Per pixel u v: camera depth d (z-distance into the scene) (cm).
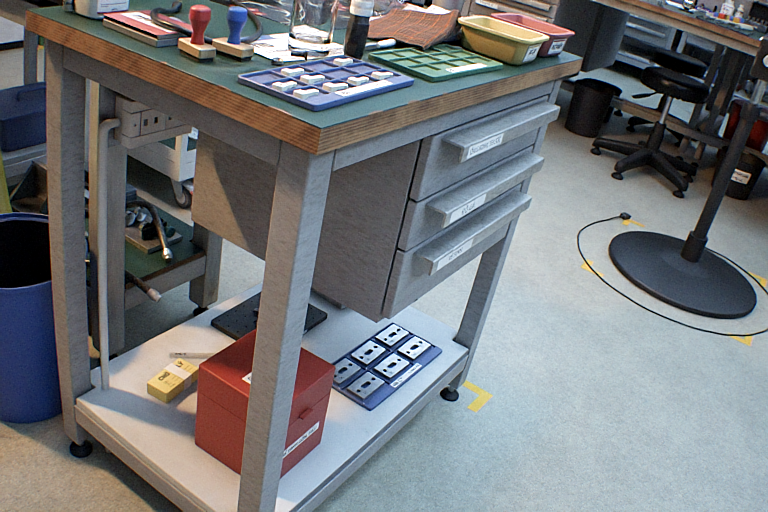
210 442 107.4
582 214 269.4
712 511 139.9
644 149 324.7
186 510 103.8
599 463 147.9
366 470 134.1
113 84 80.3
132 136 95.4
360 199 98.6
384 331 146.5
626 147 330.8
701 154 359.4
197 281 159.6
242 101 67.1
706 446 159.1
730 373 189.7
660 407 169.8
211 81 68.8
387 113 71.9
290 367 82.3
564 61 115.1
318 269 107.3
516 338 185.0
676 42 551.5
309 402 104.9
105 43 75.8
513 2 312.6
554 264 227.1
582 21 341.1
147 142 98.3
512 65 103.0
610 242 247.7
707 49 501.1
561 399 165.5
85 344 110.4
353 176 97.9
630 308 211.5
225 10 99.3
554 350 183.4
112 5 83.0
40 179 153.7
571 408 163.2
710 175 355.1
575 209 272.4
